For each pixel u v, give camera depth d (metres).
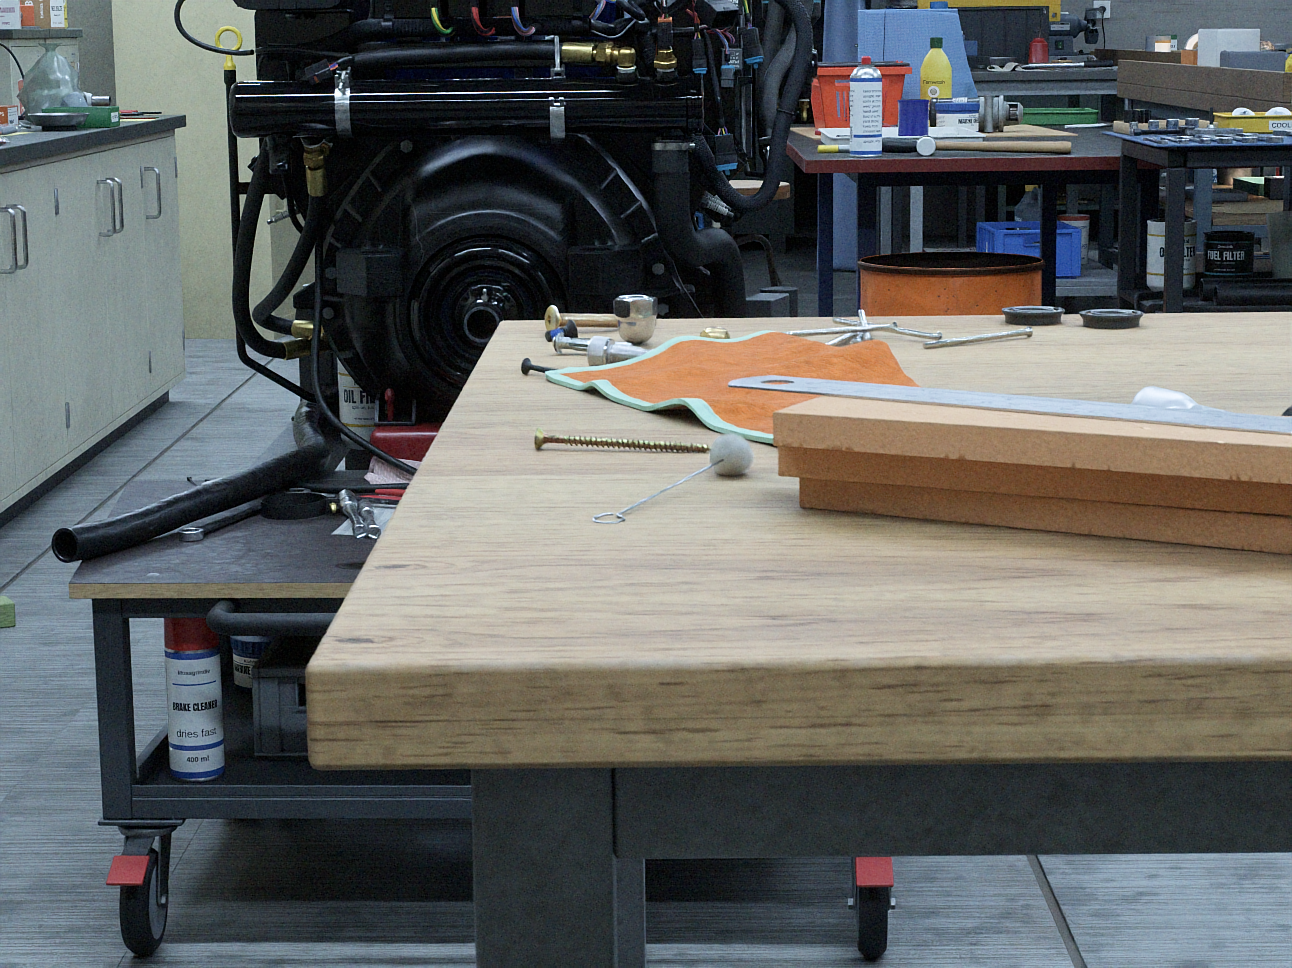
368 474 3.454
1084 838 0.727
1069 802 0.725
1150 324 1.403
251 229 3.520
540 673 0.674
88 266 6.226
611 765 0.679
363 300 3.500
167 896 2.989
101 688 2.946
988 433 0.828
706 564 0.792
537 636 0.701
